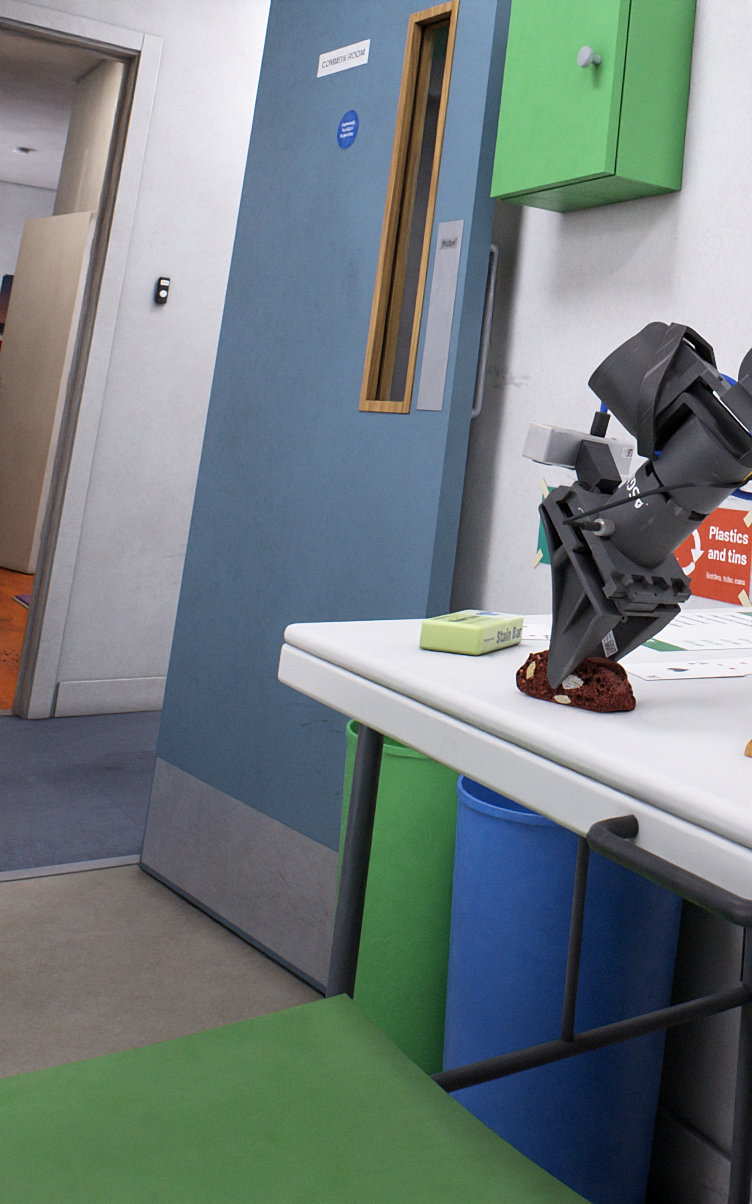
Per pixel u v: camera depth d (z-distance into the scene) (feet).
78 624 12.130
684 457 2.634
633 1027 3.936
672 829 2.124
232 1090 2.749
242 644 7.733
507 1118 4.336
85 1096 2.652
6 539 22.302
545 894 4.435
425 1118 2.713
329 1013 3.109
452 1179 2.493
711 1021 4.908
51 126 31.941
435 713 2.814
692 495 2.637
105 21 12.883
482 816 4.583
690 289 5.896
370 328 7.414
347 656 3.206
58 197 26.560
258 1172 2.471
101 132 24.492
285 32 9.010
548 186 6.245
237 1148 2.545
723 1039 4.841
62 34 12.604
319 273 7.985
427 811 5.251
